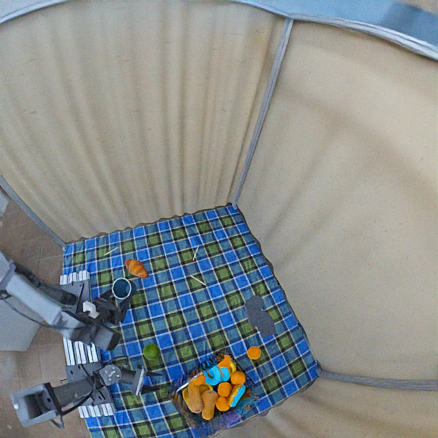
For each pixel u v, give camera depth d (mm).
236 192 1046
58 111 380
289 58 442
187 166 786
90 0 188
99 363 520
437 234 214
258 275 893
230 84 526
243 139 757
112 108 458
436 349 181
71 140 474
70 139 469
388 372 302
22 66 224
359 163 375
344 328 498
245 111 641
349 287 472
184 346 658
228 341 690
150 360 602
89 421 379
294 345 690
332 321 558
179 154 704
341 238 485
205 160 794
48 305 309
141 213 925
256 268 915
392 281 330
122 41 307
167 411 479
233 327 729
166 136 624
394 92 225
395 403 203
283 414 441
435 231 218
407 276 289
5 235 1447
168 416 466
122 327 665
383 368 325
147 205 878
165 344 653
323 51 329
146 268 846
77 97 380
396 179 290
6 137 337
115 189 715
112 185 696
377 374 337
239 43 407
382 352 332
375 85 256
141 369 468
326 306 580
